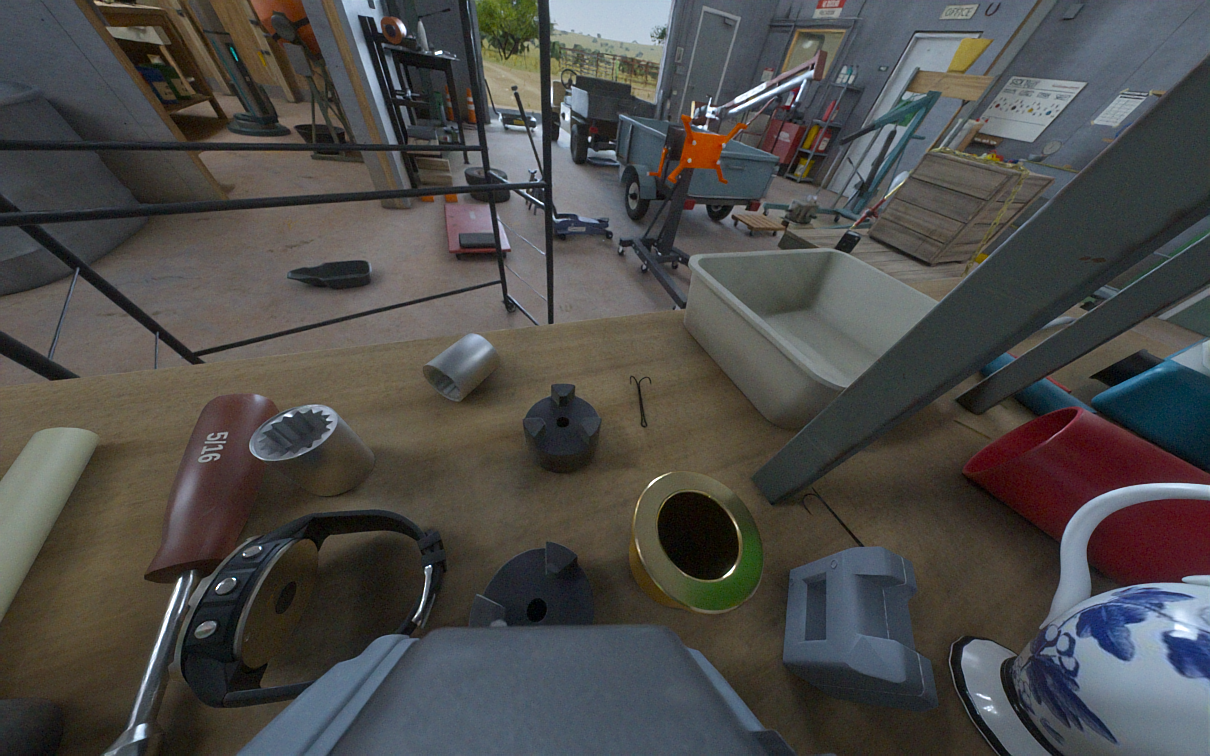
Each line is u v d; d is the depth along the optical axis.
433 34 4.813
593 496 0.201
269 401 0.193
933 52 4.374
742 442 0.250
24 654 0.123
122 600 0.138
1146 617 0.107
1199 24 2.978
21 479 0.148
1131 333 0.538
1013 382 0.289
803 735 0.139
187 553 0.135
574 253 2.475
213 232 1.950
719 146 1.827
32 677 0.120
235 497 0.155
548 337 0.306
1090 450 0.192
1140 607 0.110
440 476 0.196
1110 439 0.192
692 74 6.425
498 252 1.528
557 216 2.560
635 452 0.229
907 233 2.225
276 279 1.717
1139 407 0.326
